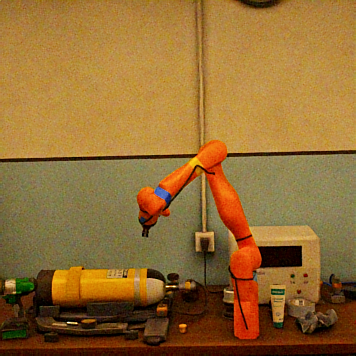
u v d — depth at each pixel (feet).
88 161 9.426
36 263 9.619
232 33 9.174
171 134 9.358
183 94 9.288
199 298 8.943
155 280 8.077
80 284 8.056
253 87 9.255
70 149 9.416
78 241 9.567
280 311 7.679
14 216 9.544
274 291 7.699
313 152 9.338
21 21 9.220
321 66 9.200
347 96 9.241
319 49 9.173
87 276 8.121
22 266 9.629
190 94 9.286
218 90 9.271
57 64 9.278
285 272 8.442
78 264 9.607
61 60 9.271
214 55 9.215
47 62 9.278
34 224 9.552
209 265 9.565
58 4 9.181
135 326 7.743
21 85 9.324
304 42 9.167
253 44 9.186
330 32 9.143
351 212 9.428
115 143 9.391
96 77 9.288
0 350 7.244
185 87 9.276
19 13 9.207
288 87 9.244
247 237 7.446
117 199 9.481
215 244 9.527
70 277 8.075
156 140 9.373
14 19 9.219
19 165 9.455
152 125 9.349
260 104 9.281
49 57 9.269
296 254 8.398
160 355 7.210
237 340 7.315
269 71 9.224
